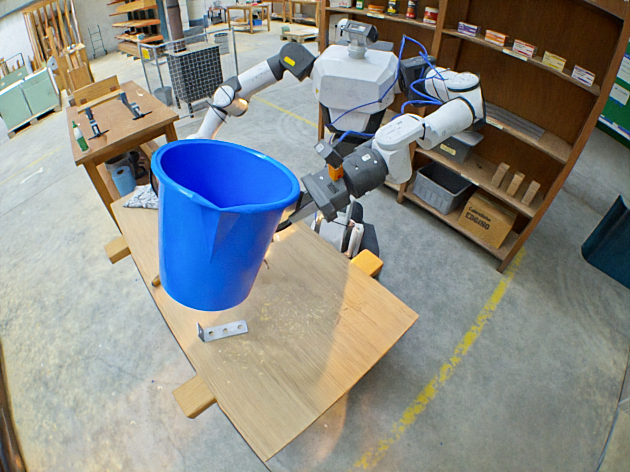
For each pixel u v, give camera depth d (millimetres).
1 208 2247
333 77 836
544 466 979
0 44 4680
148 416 1192
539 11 1070
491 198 1850
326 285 934
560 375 1311
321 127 2516
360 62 807
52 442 983
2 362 1207
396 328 833
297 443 1169
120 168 1898
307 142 2908
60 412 1109
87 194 2356
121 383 1287
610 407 1104
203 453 1106
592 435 1022
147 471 1006
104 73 5635
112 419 1149
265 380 725
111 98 2038
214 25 9439
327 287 929
